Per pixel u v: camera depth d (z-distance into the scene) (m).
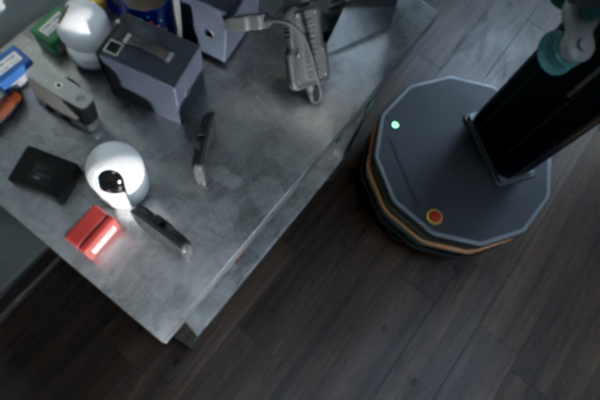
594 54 1.089
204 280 0.754
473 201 1.512
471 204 1.508
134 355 1.512
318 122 0.860
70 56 0.813
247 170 0.818
